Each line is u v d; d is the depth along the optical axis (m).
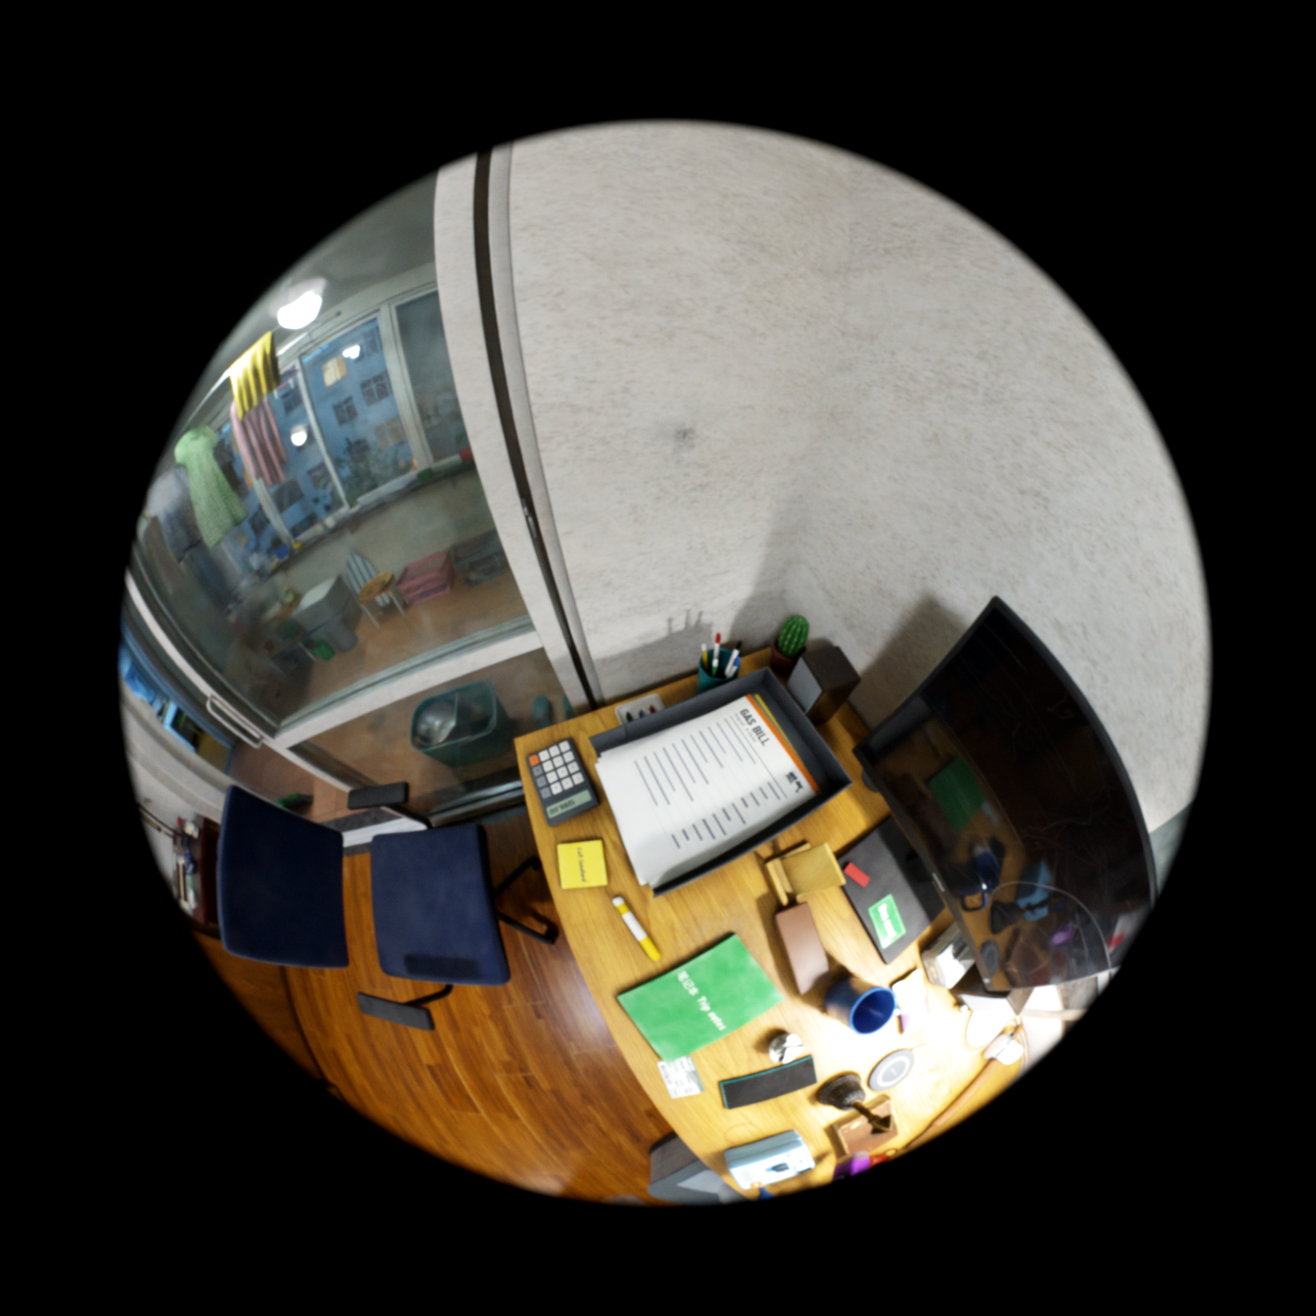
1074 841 0.100
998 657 0.200
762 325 0.262
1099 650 0.132
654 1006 0.282
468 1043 0.458
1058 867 0.110
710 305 0.229
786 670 0.661
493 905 0.581
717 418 0.368
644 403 0.320
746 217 0.113
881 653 0.515
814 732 0.456
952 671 0.256
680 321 0.241
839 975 0.291
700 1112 0.140
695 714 0.531
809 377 0.342
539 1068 0.446
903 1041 0.166
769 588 0.715
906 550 0.394
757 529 0.563
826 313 0.249
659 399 0.322
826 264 0.173
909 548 0.387
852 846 0.432
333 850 0.452
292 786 1.029
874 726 0.579
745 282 0.204
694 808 0.425
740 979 0.307
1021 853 0.163
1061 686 0.136
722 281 0.201
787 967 0.318
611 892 0.412
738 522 0.534
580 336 0.226
